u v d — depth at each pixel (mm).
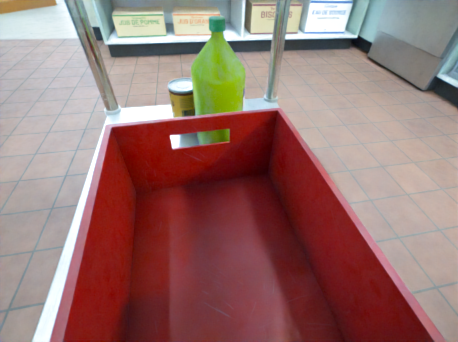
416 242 745
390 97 1442
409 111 1329
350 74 1669
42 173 900
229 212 490
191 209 492
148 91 1389
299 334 342
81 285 232
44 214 771
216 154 498
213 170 526
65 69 1570
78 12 563
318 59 1855
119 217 379
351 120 1239
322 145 1080
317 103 1354
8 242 699
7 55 1702
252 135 486
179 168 500
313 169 358
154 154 461
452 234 770
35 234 720
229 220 476
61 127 1111
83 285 236
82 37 596
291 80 1560
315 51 1986
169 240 441
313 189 367
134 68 1617
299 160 400
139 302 365
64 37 2029
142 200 504
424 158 1040
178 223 467
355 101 1388
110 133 394
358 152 1054
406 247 732
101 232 299
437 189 910
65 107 1237
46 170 911
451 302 623
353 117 1261
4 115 1165
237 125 461
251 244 441
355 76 1647
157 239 441
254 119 461
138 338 332
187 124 434
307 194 389
